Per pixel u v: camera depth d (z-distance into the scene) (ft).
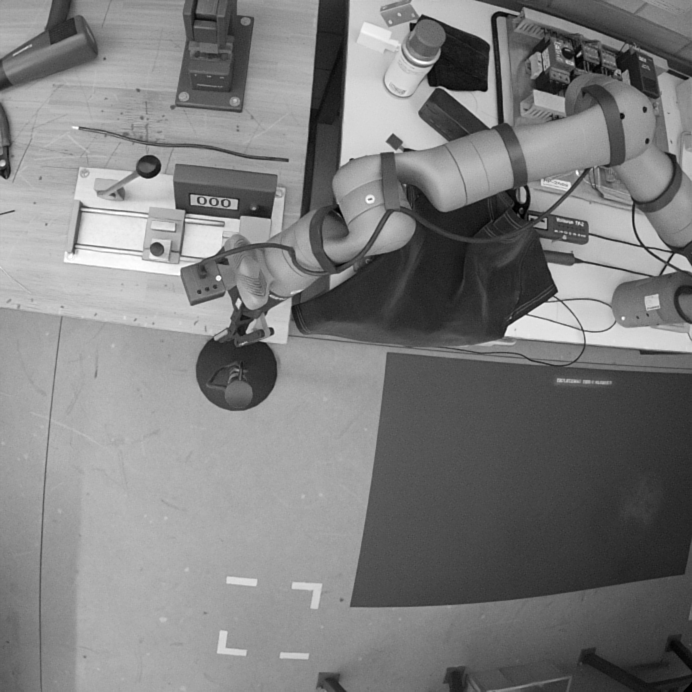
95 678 5.481
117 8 3.378
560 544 5.727
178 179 2.892
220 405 5.880
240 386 3.035
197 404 5.954
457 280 3.131
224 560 5.729
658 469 5.839
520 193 3.172
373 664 5.546
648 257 3.207
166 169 3.236
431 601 5.649
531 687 5.347
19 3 3.387
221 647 5.576
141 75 3.314
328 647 5.583
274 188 2.891
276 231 3.156
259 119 3.282
